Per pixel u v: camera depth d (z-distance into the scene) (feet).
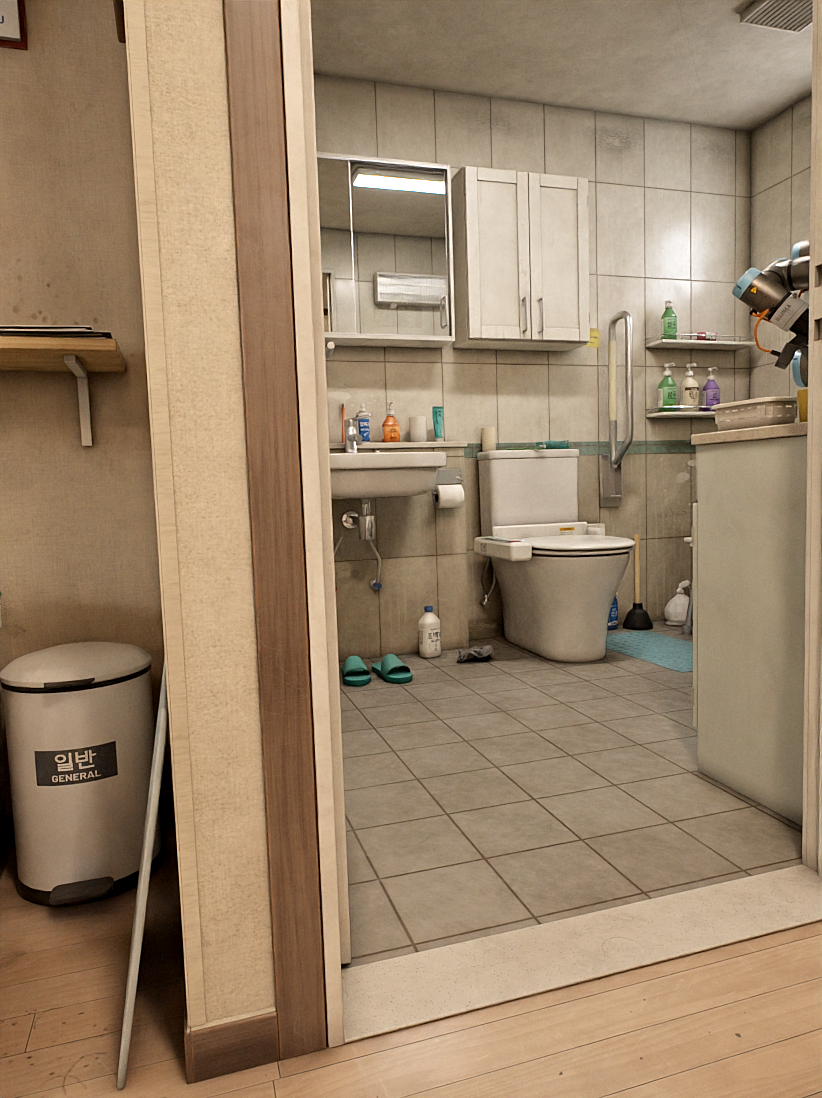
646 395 11.420
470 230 9.733
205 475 2.745
